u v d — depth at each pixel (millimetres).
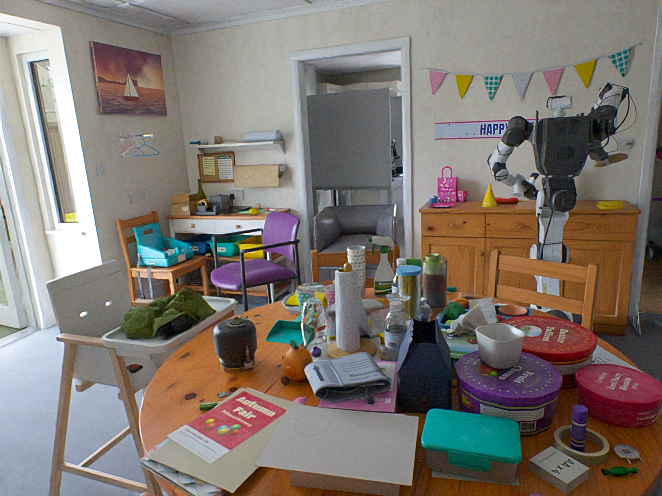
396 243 3810
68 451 2162
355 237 4068
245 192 4259
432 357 978
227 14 3763
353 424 901
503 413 903
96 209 3475
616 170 3166
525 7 3130
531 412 894
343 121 5028
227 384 1180
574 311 1823
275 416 1001
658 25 2886
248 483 832
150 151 3758
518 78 3237
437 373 983
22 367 3048
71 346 1613
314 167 5292
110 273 1873
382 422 903
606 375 1004
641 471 809
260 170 4017
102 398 2610
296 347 1144
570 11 3045
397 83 7000
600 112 2401
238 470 842
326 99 5044
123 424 2351
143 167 3905
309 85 6427
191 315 1546
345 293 1230
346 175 5162
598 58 3051
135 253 3855
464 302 1499
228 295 4208
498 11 3192
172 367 1288
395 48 3492
